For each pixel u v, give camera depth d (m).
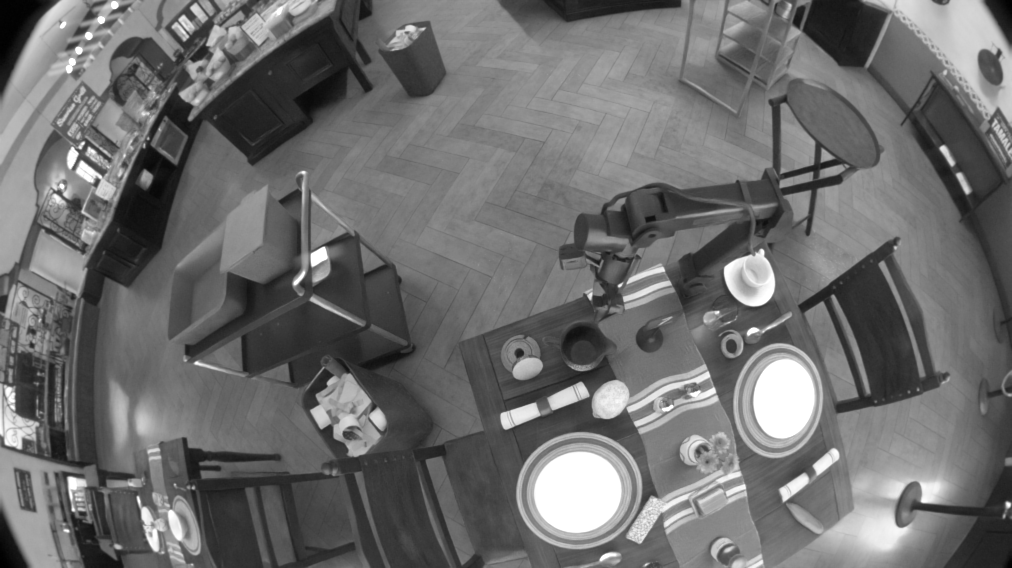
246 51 1.763
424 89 2.289
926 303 1.219
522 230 1.851
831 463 0.610
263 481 1.096
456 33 2.631
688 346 0.822
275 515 1.144
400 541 0.736
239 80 1.823
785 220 0.465
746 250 0.605
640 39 2.227
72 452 1.688
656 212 0.507
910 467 0.978
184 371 2.086
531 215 1.869
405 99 2.401
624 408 0.810
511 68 2.302
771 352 0.768
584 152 1.941
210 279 1.090
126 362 2.412
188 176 3.092
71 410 1.956
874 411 1.181
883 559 0.832
